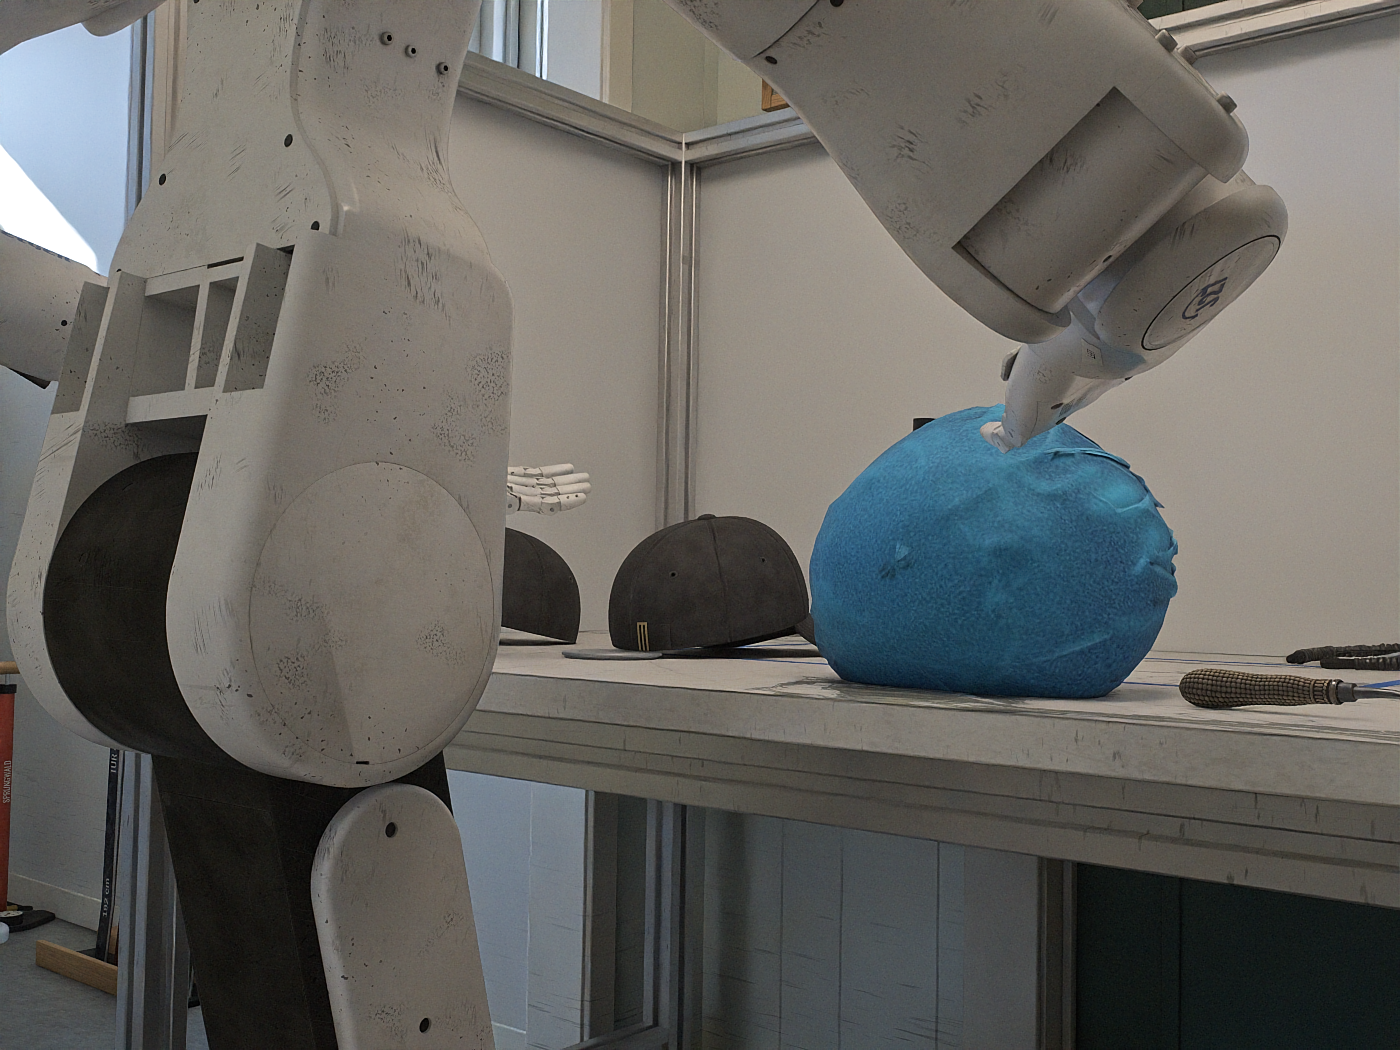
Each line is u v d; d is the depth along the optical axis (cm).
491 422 68.9
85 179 343.6
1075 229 45.4
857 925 195.8
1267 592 147.9
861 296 181.5
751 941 207.2
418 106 71.8
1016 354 66.0
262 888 67.0
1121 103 43.3
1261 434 149.0
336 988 66.1
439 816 70.5
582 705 96.7
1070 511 86.3
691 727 90.5
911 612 89.3
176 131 72.3
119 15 87.6
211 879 69.8
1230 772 68.9
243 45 69.5
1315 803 67.3
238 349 62.5
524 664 112.0
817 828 200.7
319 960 66.3
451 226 68.1
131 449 71.0
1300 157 147.7
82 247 343.1
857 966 195.5
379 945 67.5
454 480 67.1
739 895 208.9
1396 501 140.4
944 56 41.8
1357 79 144.4
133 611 62.3
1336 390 144.5
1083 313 55.2
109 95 337.9
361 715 62.8
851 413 181.8
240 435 60.1
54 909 336.5
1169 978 174.1
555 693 98.3
